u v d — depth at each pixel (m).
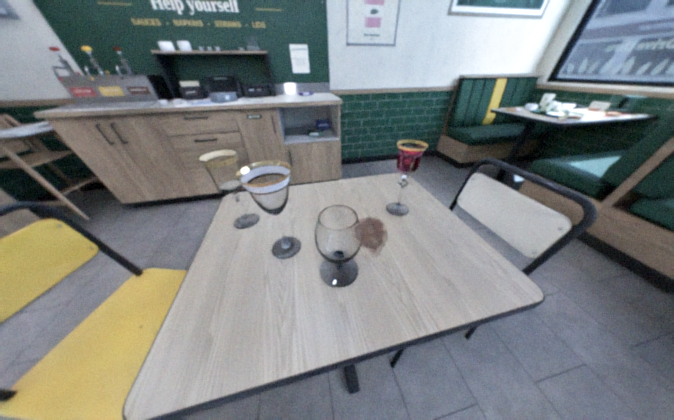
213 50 1.697
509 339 0.952
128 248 1.466
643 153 1.138
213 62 1.745
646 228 1.163
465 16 1.963
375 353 0.305
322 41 1.822
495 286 0.393
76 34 1.478
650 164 1.117
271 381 0.277
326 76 2.000
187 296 0.383
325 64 1.936
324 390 0.808
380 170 2.533
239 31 1.661
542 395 0.789
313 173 2.021
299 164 1.925
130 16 1.482
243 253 0.470
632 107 1.726
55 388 0.486
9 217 1.365
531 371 0.852
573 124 1.524
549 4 2.061
